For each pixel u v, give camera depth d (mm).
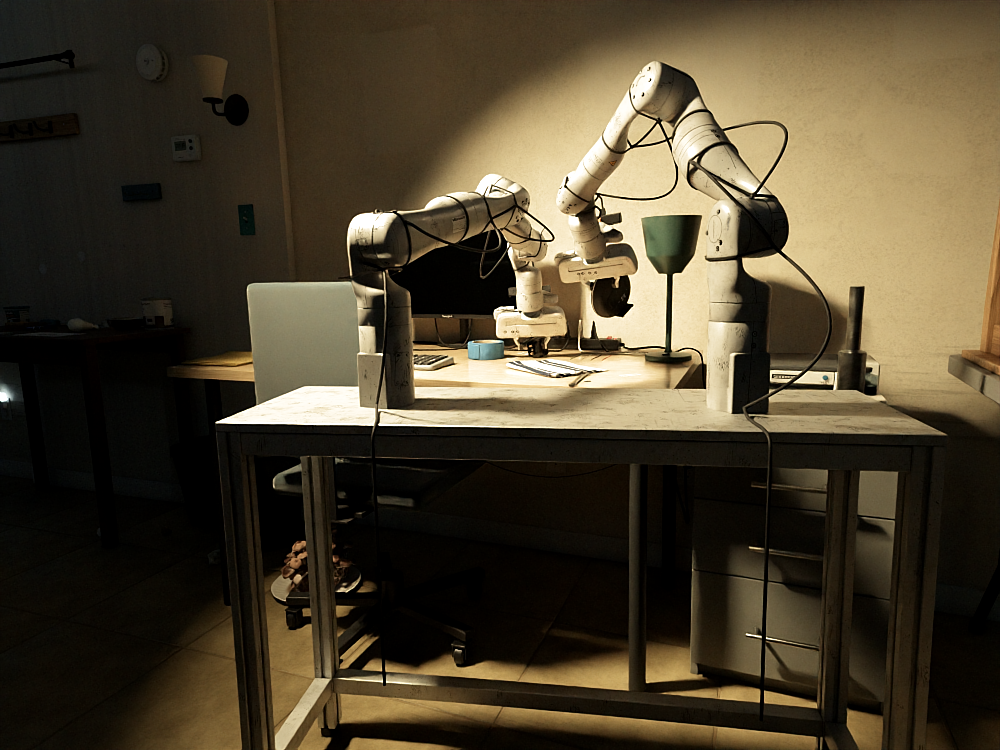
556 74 2091
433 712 1524
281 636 1855
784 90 1866
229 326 2699
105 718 1546
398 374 1132
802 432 921
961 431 1838
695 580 1586
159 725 1514
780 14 1843
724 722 1308
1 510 2929
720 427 954
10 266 3122
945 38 1719
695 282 2032
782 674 1545
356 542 2471
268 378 1591
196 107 2584
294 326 1538
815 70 1832
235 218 2600
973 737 1432
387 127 2339
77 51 2760
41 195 2973
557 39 2074
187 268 2732
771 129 1892
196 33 2529
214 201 2625
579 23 2042
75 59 2771
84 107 2796
